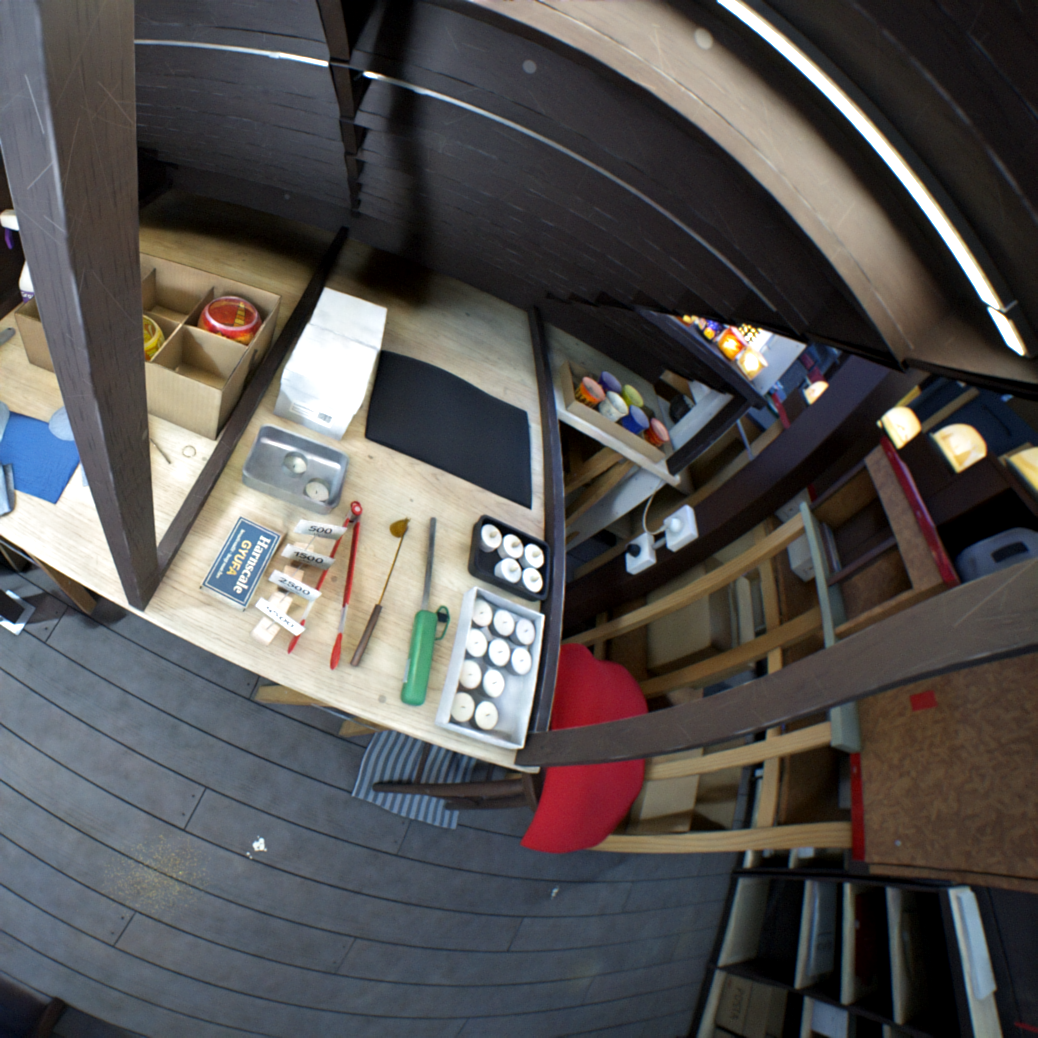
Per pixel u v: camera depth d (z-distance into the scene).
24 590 1.276
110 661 1.172
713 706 0.166
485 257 0.818
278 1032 0.512
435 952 0.632
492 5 0.133
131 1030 0.518
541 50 0.188
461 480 0.642
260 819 0.931
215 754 1.034
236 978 0.645
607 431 0.719
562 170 0.318
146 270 0.786
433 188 0.592
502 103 0.240
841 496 0.227
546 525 0.588
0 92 0.091
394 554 0.569
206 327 0.690
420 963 0.616
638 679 0.918
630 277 0.420
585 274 0.543
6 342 0.778
